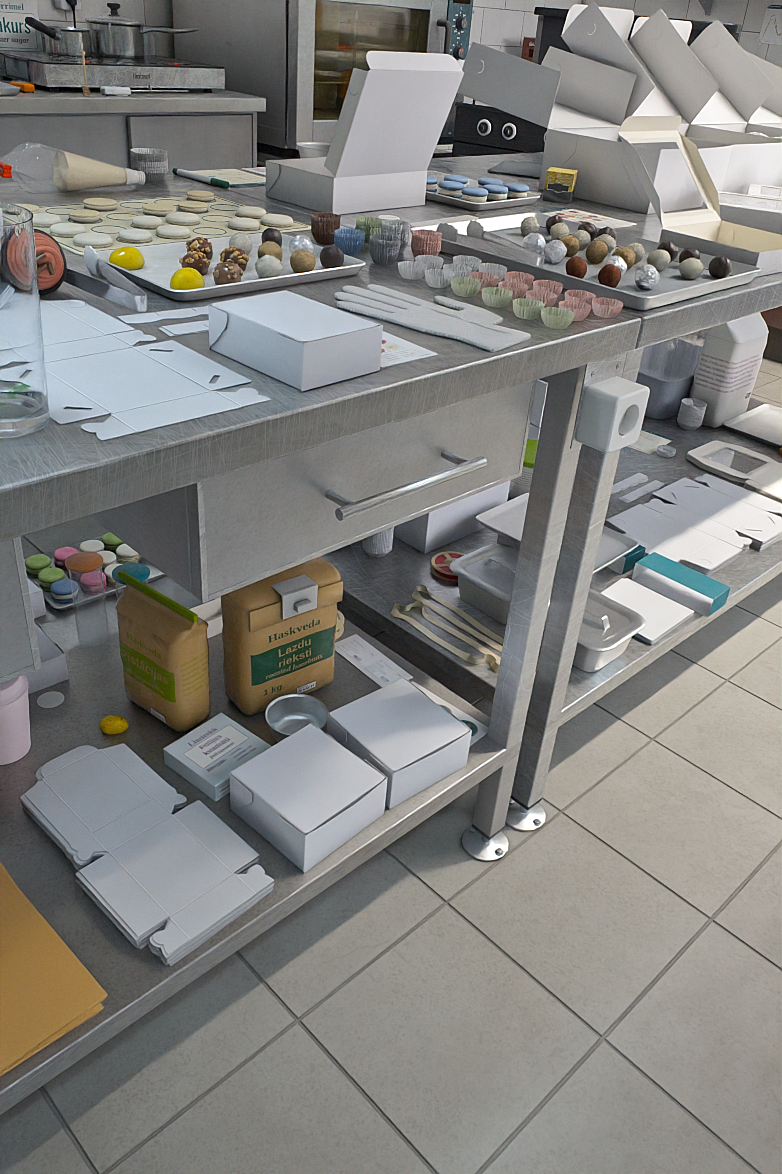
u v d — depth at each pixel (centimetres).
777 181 195.0
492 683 154.2
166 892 111.1
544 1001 131.8
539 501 119.3
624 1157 114.5
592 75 191.9
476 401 97.2
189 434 70.0
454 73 141.6
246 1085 118.4
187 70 282.9
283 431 75.7
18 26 281.6
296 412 75.9
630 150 138.0
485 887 148.1
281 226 132.9
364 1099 118.1
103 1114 114.0
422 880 148.4
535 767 152.6
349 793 120.5
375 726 131.9
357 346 81.6
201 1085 118.0
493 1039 126.3
